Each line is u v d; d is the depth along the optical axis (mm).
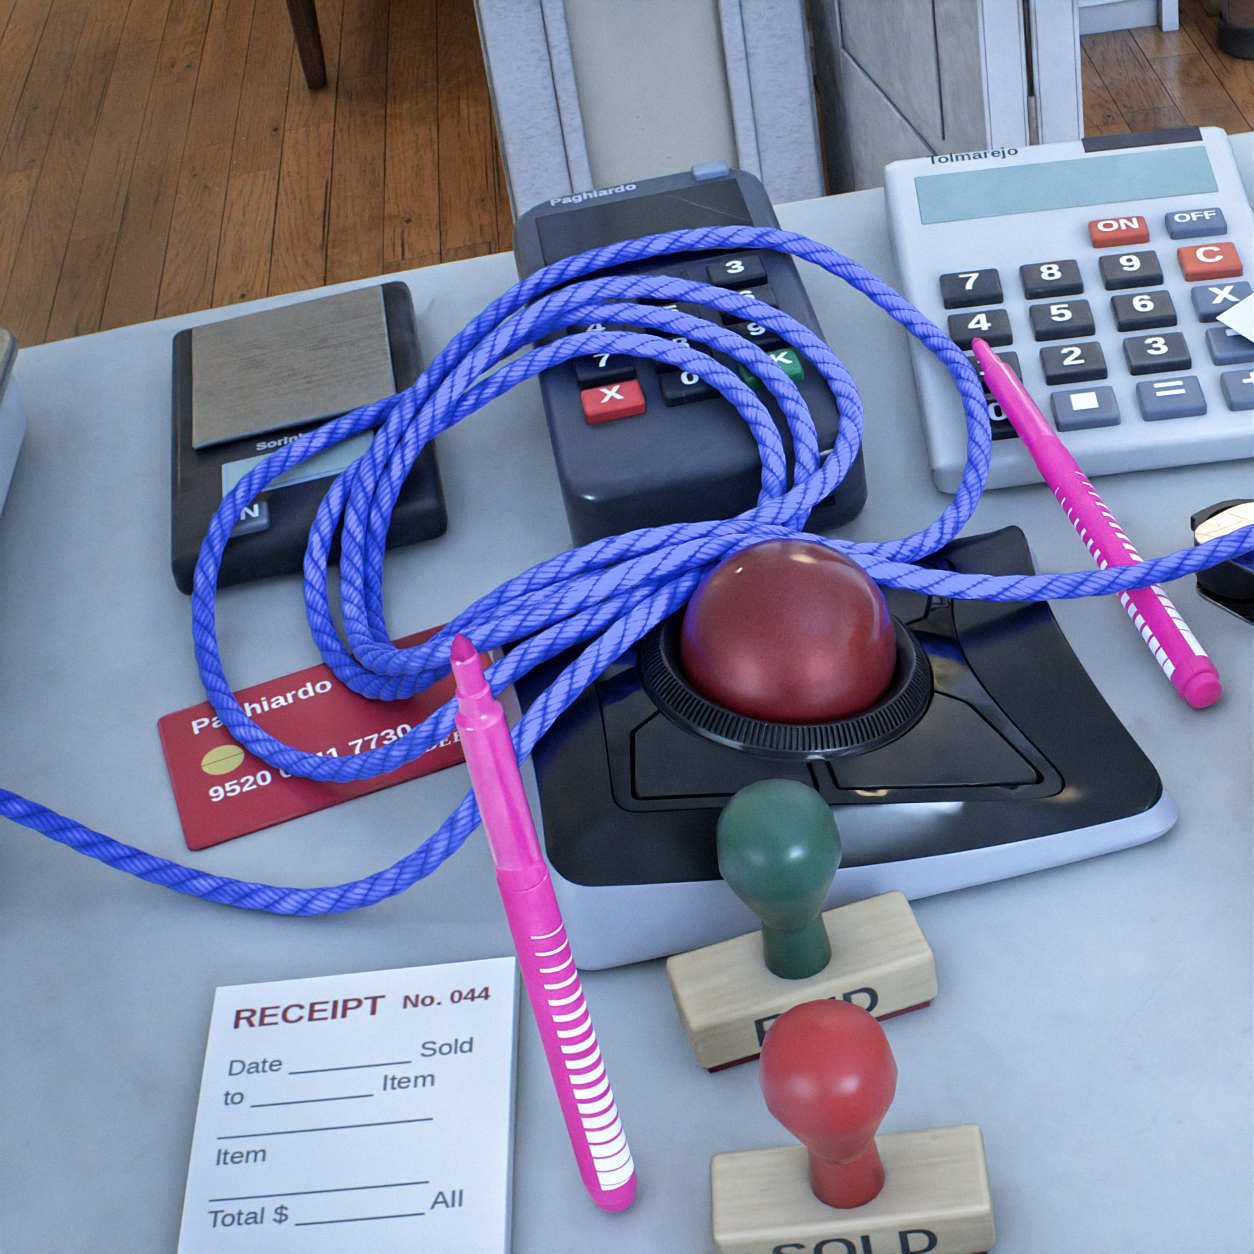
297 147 2453
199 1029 499
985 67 1728
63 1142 474
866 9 1960
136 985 509
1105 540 594
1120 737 539
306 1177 460
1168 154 738
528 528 636
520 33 1971
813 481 582
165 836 547
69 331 2186
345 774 546
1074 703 546
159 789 560
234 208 2356
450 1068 482
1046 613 568
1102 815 527
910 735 530
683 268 679
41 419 692
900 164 737
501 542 632
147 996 507
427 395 639
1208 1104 477
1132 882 526
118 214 2366
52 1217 458
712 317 657
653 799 503
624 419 620
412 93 2536
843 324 708
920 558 590
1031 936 515
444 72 2572
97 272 2272
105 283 2254
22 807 518
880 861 513
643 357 643
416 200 2341
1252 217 719
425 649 545
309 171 2407
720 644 518
